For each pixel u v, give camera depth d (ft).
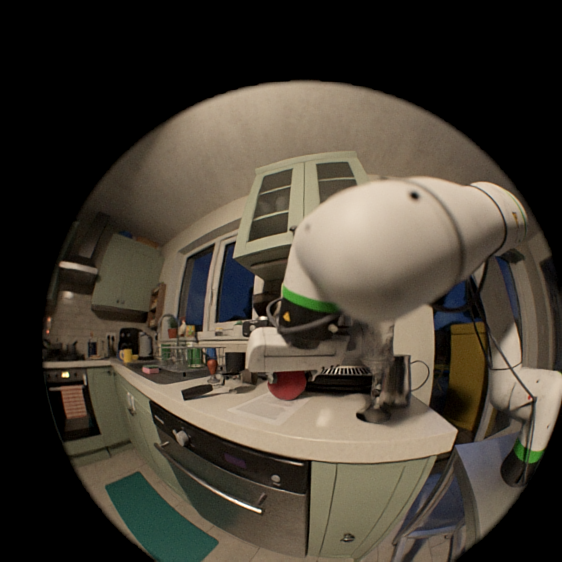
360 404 1.079
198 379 1.707
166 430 1.096
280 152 1.811
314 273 0.357
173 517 0.911
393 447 0.561
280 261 2.100
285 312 0.768
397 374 0.935
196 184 2.175
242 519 0.899
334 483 0.757
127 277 2.756
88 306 1.525
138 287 3.353
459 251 0.175
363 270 0.208
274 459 0.775
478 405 3.190
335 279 0.247
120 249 2.065
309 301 0.672
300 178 1.713
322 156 1.572
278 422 0.824
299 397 1.289
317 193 1.642
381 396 0.996
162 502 1.126
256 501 0.712
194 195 2.574
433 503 0.748
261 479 0.797
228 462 0.862
